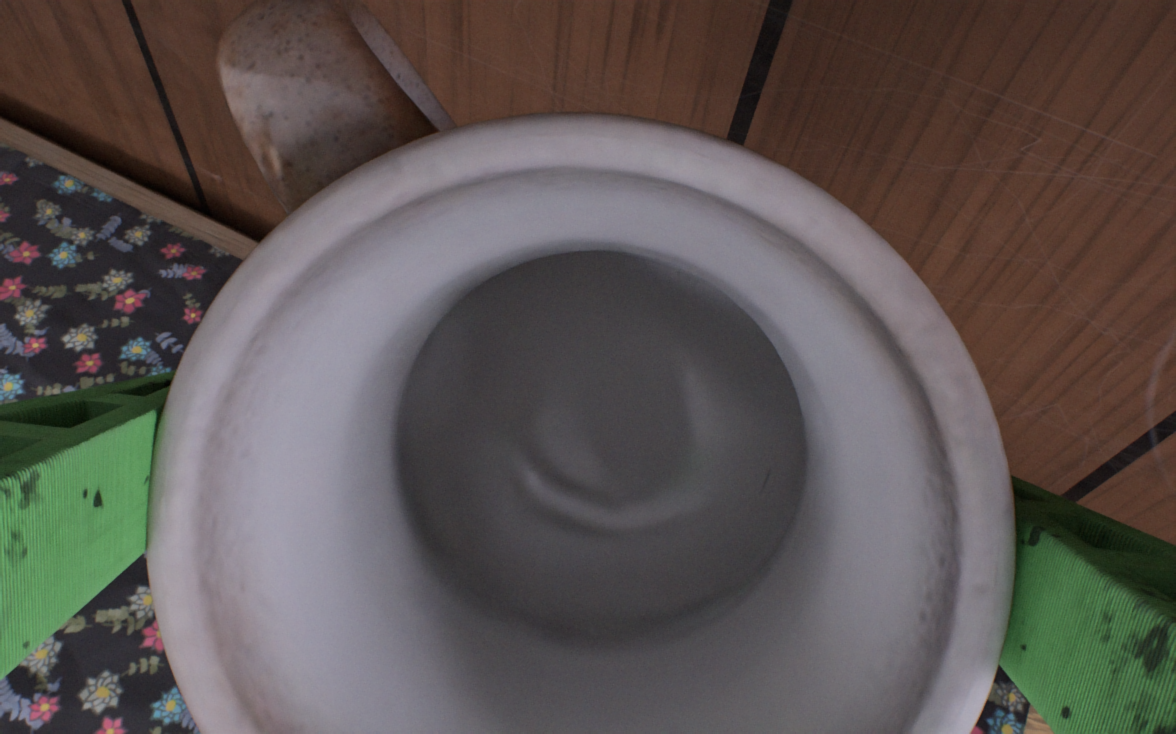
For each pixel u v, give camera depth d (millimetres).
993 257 255
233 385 81
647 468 169
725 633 121
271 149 87
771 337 116
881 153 246
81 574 70
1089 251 240
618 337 167
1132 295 244
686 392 167
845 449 98
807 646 100
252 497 91
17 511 61
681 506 168
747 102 254
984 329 277
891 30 219
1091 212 231
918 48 219
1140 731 60
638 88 268
